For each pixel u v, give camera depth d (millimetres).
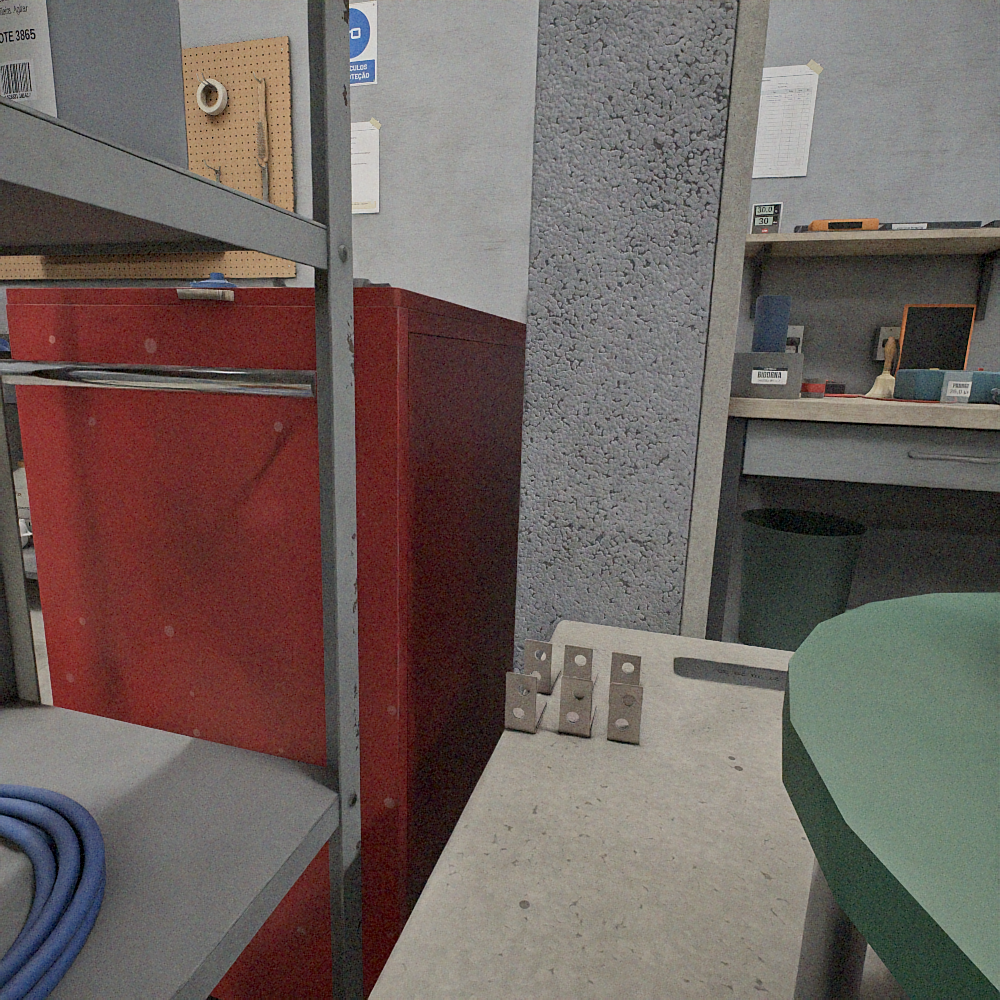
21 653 654
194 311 618
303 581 640
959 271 1813
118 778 546
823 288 1915
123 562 702
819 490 2021
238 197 359
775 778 299
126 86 382
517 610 559
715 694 375
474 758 922
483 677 931
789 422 1379
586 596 538
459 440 742
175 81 419
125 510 688
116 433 672
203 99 2318
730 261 461
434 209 2201
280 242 398
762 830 265
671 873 241
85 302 653
